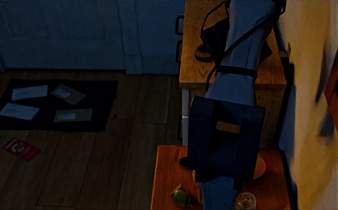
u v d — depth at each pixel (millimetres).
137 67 2653
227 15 1254
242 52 532
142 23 2457
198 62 1073
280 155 1058
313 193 827
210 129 501
